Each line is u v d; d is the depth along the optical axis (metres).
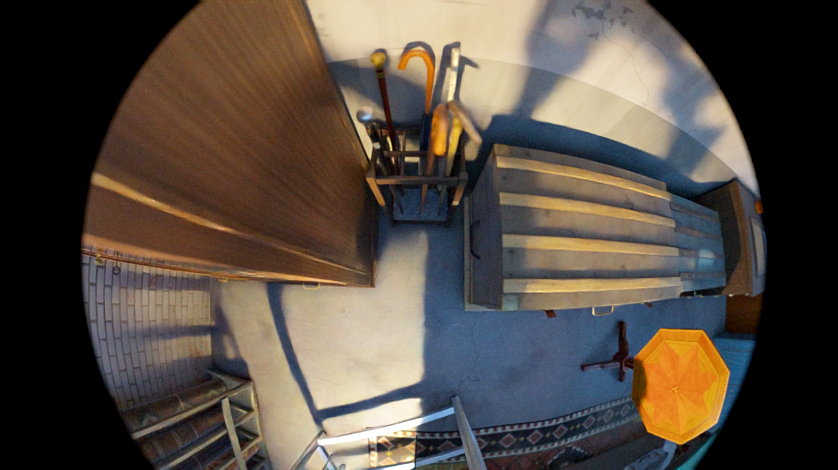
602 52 0.367
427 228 1.363
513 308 0.615
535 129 0.800
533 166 0.662
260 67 0.260
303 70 0.395
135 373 0.542
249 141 0.294
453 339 1.283
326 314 1.303
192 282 1.142
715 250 0.673
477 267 0.951
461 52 0.491
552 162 0.673
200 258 0.223
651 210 0.655
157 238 0.151
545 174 0.667
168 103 0.122
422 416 1.103
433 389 1.245
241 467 0.824
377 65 0.490
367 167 1.089
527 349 1.269
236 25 0.161
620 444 1.129
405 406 1.231
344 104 0.705
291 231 0.468
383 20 0.386
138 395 0.511
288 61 0.330
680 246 0.676
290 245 0.465
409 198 1.330
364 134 0.898
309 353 1.272
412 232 1.361
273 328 1.290
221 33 0.145
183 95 0.139
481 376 1.253
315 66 0.440
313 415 1.217
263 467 1.095
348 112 0.751
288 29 0.284
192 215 0.201
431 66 0.490
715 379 0.366
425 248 1.348
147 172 0.123
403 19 0.386
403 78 0.601
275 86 0.319
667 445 1.072
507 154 0.674
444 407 1.128
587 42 0.356
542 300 0.618
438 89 0.648
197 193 0.208
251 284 1.325
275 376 1.248
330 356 1.270
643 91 0.432
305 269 0.540
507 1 0.306
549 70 0.499
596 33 0.315
